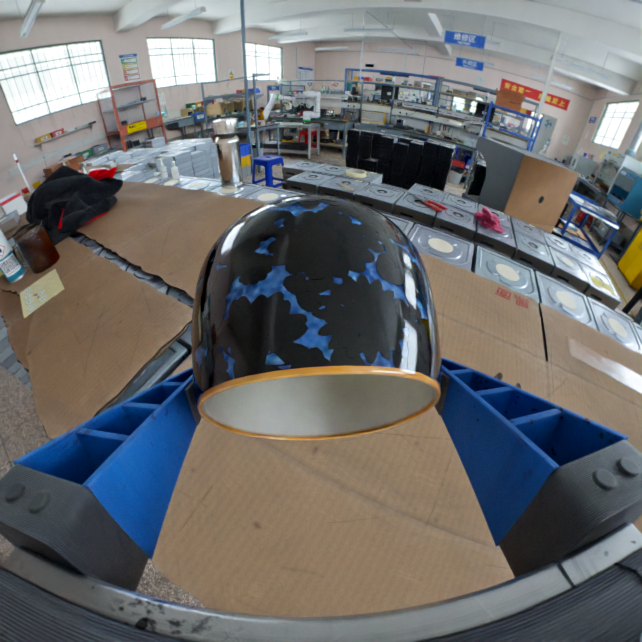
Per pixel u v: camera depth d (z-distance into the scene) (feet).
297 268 0.180
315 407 0.373
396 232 0.228
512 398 0.204
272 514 0.642
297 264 0.182
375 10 9.769
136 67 11.300
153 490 0.168
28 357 0.919
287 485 0.703
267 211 0.218
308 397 0.383
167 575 0.491
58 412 0.763
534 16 6.099
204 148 6.921
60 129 9.335
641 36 3.991
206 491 0.673
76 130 10.551
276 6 11.018
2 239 1.177
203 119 16.570
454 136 13.299
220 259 0.215
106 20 7.933
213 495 0.667
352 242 0.193
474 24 10.374
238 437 0.800
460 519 0.613
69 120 9.856
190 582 0.489
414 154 7.567
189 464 0.724
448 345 1.076
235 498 0.667
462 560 0.529
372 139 8.424
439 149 7.040
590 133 14.280
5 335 2.372
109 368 0.927
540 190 3.685
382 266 0.192
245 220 0.224
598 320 1.246
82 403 0.805
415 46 19.155
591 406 0.825
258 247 0.196
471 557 0.531
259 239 0.200
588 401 0.844
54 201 1.709
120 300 1.206
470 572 0.501
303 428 0.348
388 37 15.228
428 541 0.580
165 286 1.337
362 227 0.205
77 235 1.891
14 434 3.262
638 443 0.665
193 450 0.757
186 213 1.904
